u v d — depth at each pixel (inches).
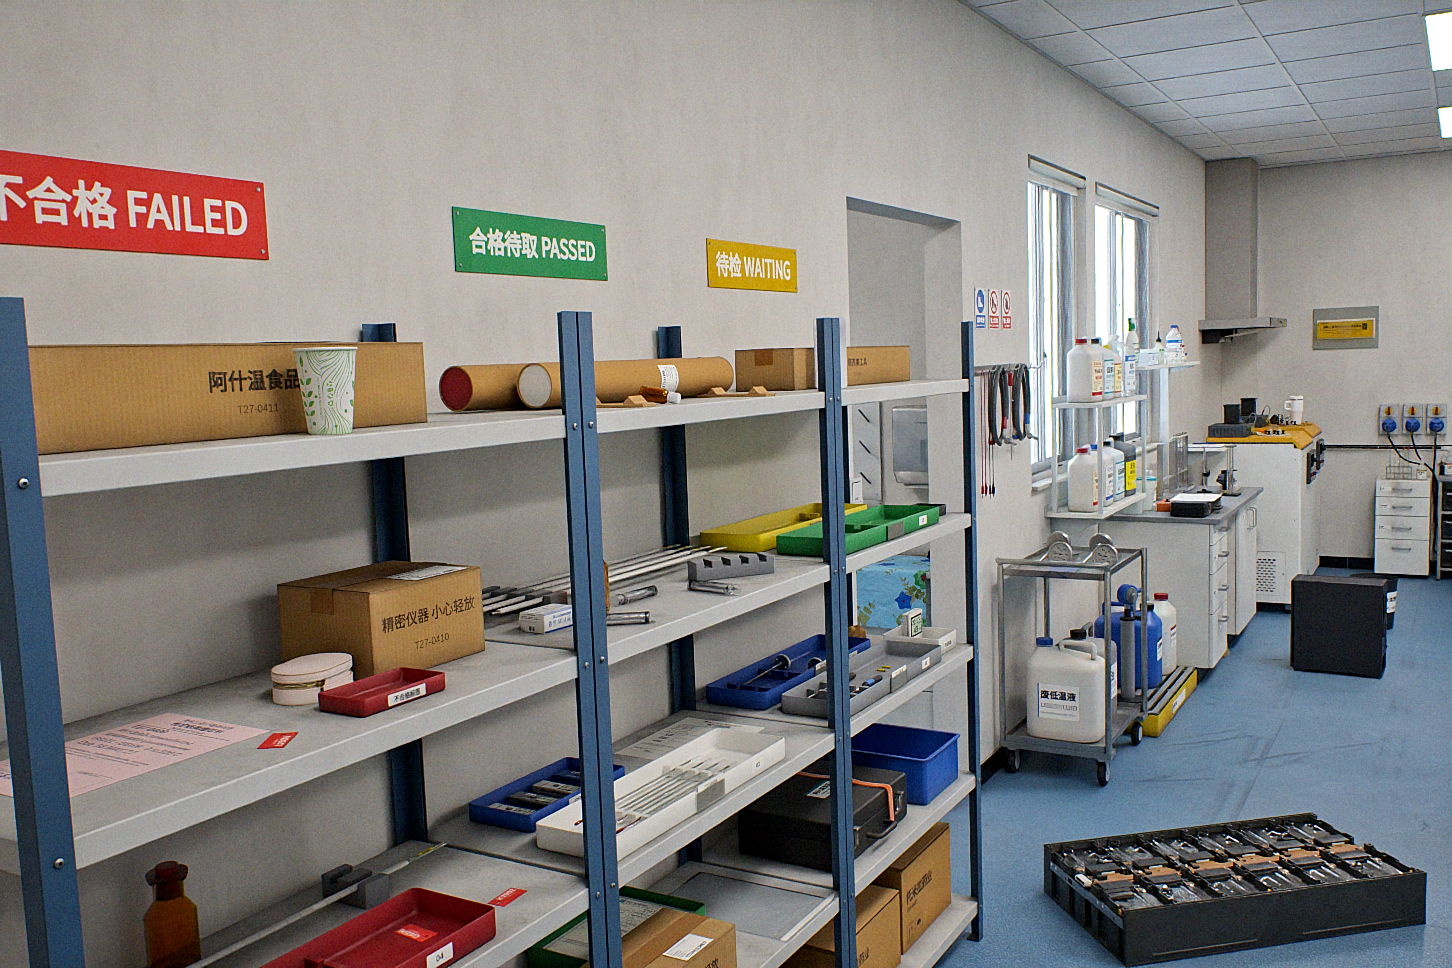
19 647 47.31
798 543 113.22
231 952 69.29
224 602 75.47
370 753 62.85
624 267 110.42
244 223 76.00
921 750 142.65
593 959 79.22
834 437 107.82
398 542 85.96
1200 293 345.77
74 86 66.75
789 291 136.95
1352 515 365.53
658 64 114.37
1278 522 306.27
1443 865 159.35
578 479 76.86
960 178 182.27
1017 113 204.37
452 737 92.77
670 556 107.32
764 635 133.89
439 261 90.61
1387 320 355.67
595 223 106.64
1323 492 368.82
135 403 56.76
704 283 121.99
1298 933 140.28
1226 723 222.03
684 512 116.46
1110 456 229.18
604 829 79.93
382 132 85.64
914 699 197.45
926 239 185.84
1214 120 284.86
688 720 114.79
